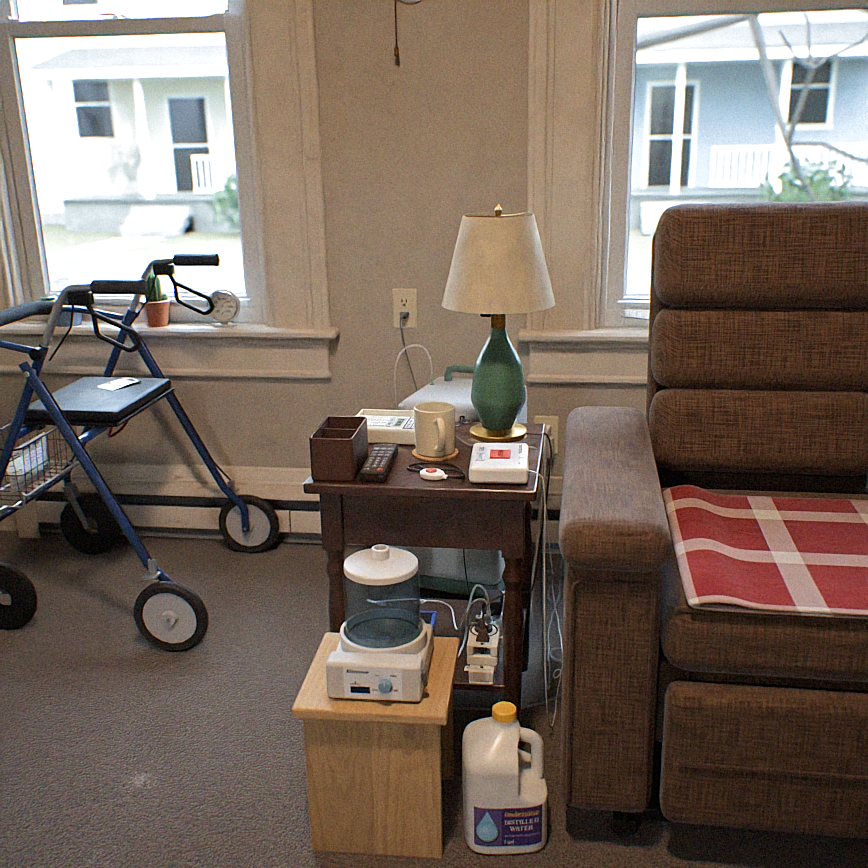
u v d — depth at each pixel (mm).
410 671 1637
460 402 2417
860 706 1563
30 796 1917
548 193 2631
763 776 1615
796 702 1577
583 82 2541
